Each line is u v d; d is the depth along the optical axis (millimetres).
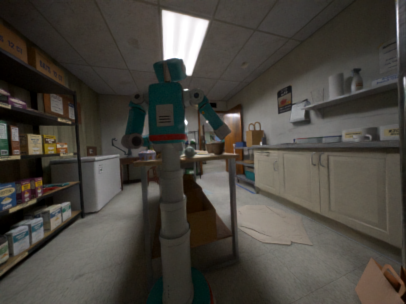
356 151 1022
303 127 1903
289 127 2119
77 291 821
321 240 1134
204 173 4144
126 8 1295
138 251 1117
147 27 1509
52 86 1468
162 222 594
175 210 577
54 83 1408
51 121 1437
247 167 2703
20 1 1189
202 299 624
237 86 3177
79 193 1772
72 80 2342
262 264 938
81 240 1294
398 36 697
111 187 2285
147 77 2566
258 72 2592
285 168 1654
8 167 1332
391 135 1013
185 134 583
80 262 1036
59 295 803
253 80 2903
